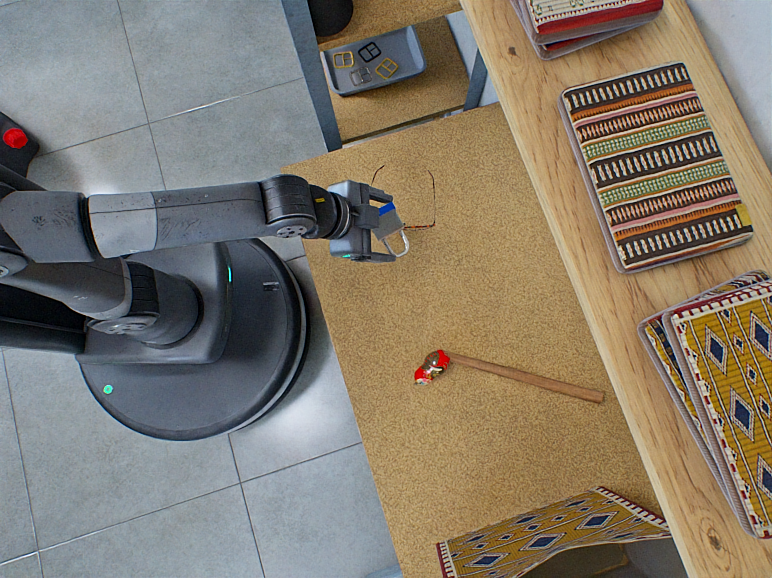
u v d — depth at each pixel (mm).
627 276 417
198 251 1078
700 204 405
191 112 1671
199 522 1439
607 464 867
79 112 1674
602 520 714
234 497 1450
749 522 346
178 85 1689
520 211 951
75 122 1668
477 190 959
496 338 908
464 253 937
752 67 423
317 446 1474
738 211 403
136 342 1043
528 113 445
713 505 384
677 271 418
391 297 923
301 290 1459
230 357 1270
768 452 349
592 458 869
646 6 415
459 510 856
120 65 1704
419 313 917
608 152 414
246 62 1703
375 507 1442
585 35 428
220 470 1464
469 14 470
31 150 1618
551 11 413
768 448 350
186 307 998
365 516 1438
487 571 678
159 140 1654
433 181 930
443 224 948
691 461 390
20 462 1472
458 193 959
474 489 862
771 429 352
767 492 344
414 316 917
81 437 1484
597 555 840
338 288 927
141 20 1735
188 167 1636
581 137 419
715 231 401
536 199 955
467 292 924
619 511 721
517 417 883
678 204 405
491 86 1030
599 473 865
